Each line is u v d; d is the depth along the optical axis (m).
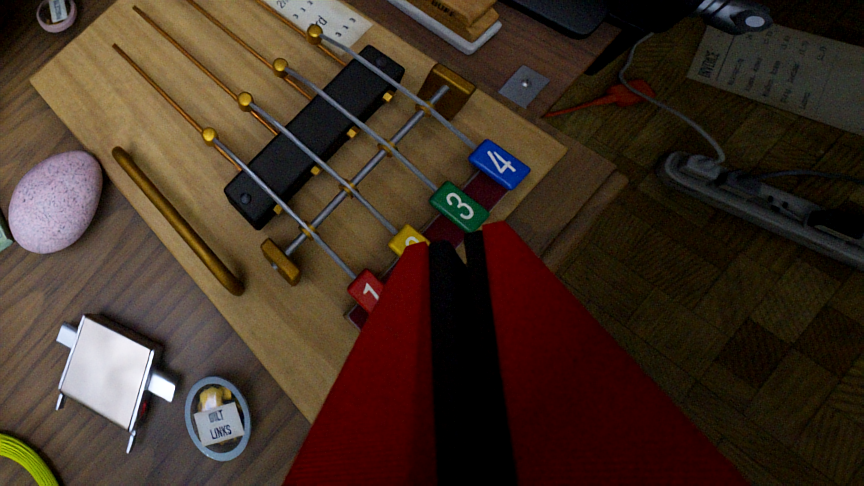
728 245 0.821
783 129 0.869
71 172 0.385
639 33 0.388
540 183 0.348
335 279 0.336
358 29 0.408
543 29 0.411
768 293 0.789
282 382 0.319
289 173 0.338
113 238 0.403
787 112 0.878
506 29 0.418
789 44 0.919
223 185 0.381
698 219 0.841
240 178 0.345
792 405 0.739
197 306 0.367
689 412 0.754
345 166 0.365
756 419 0.740
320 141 0.342
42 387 0.369
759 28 0.307
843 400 0.733
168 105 0.421
